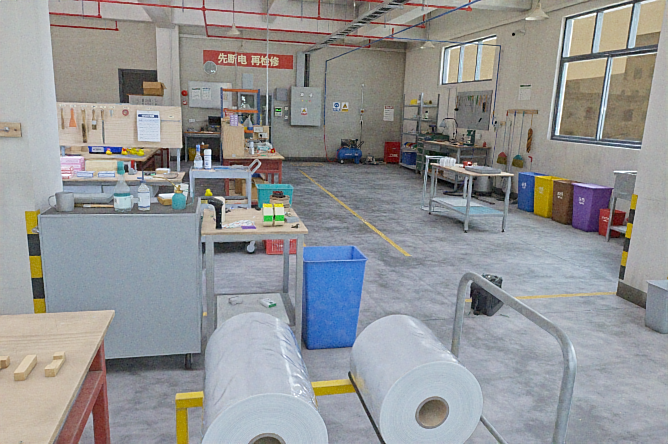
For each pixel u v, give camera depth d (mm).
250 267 4638
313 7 11951
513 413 2519
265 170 6809
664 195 3810
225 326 1456
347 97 13921
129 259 2559
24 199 2597
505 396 2669
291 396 1094
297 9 11881
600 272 4906
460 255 5306
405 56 14032
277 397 1086
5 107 2488
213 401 1139
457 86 11047
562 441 1209
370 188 9652
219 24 11574
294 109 13475
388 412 1247
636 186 4064
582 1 7196
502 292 1454
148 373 2756
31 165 2572
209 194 5547
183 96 12972
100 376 1526
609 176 6793
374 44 13769
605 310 3931
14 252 2642
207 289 2702
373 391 1303
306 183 9970
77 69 12298
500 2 8282
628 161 6476
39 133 2693
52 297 2516
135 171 4974
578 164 7373
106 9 11002
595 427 2431
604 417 2515
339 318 3079
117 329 2623
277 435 1105
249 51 13090
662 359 3155
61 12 10825
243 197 5330
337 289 3021
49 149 2850
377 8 7131
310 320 3039
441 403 1312
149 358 2918
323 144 14059
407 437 1276
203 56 12867
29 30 2566
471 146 9618
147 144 5093
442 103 11791
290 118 13609
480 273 4728
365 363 1399
